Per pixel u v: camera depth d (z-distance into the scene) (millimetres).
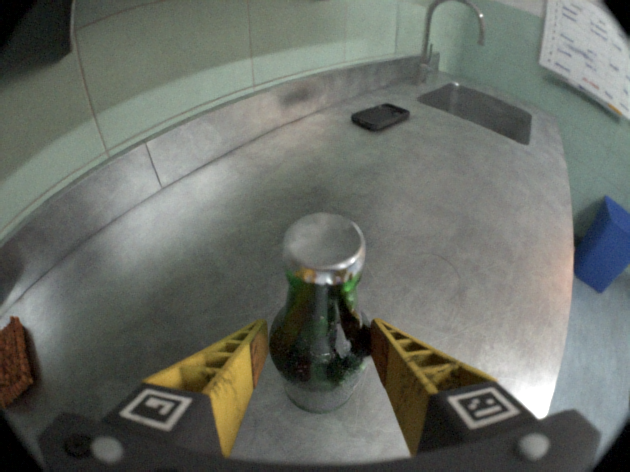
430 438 56
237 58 436
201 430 53
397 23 746
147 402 53
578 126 1135
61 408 164
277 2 420
